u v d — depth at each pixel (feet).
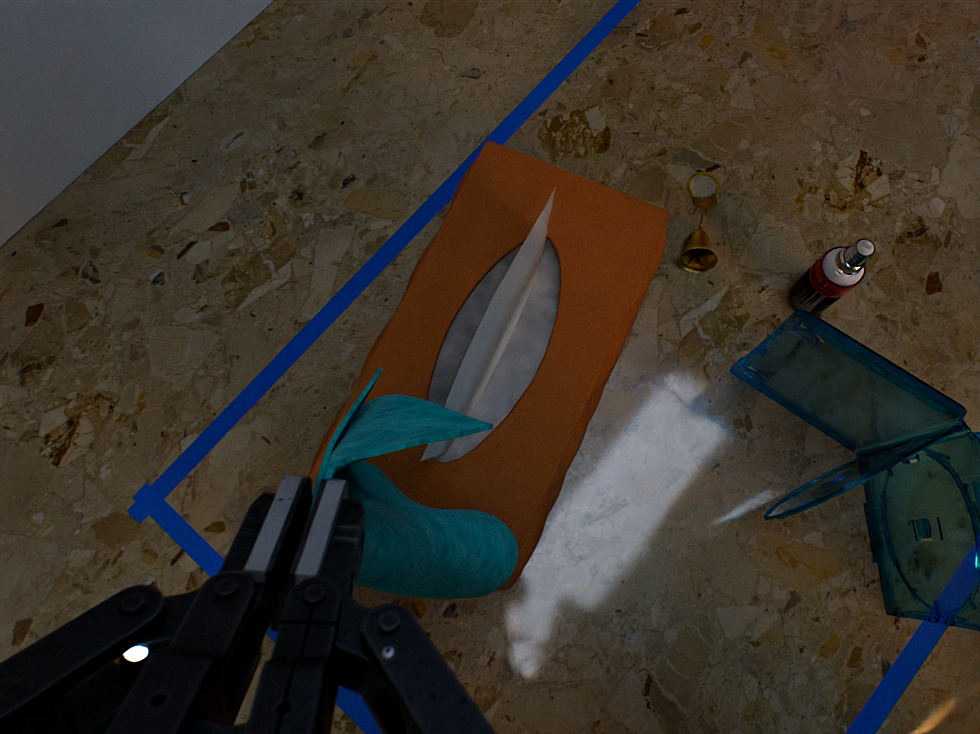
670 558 1.579
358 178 1.860
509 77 1.932
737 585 1.559
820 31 1.947
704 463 1.634
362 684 0.514
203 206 1.849
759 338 1.712
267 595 0.552
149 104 1.911
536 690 1.512
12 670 0.445
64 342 1.756
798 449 1.637
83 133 1.807
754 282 1.752
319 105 1.924
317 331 1.746
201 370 1.727
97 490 1.653
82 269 1.809
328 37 1.984
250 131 1.907
